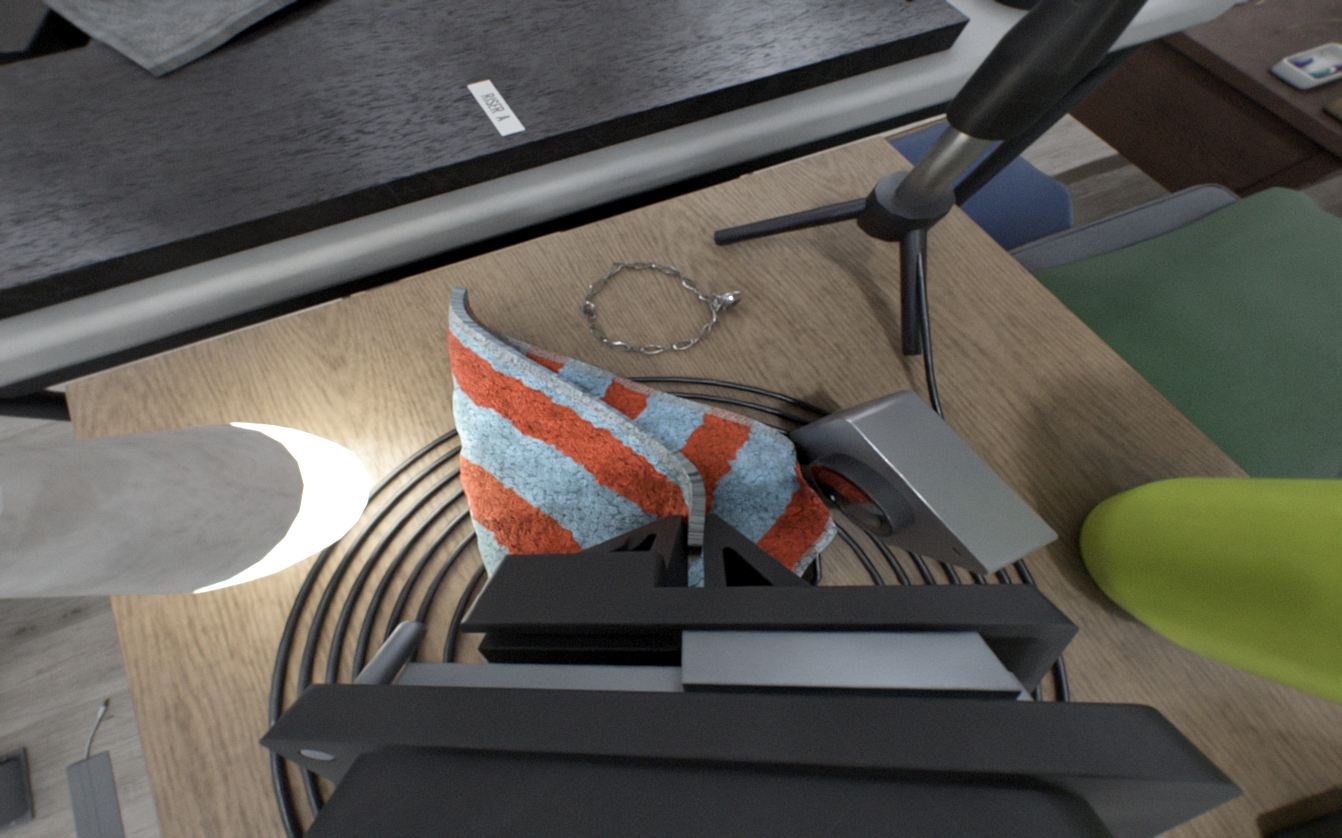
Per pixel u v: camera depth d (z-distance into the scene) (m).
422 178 0.186
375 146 0.187
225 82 0.200
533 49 0.207
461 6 0.217
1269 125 0.658
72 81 0.200
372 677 0.058
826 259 0.176
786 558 0.129
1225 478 0.117
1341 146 0.607
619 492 0.121
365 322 0.166
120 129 0.191
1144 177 1.125
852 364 0.161
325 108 0.195
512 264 0.175
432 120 0.192
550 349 0.163
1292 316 0.401
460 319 0.125
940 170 0.114
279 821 0.117
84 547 0.072
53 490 0.070
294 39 0.210
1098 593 0.135
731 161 0.229
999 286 0.171
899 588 0.057
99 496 0.074
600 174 0.205
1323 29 0.670
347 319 0.167
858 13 0.216
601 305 0.169
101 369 0.226
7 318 0.178
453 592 0.136
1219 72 0.662
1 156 0.186
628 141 0.209
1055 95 0.088
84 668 0.767
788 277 0.173
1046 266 0.545
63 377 0.221
